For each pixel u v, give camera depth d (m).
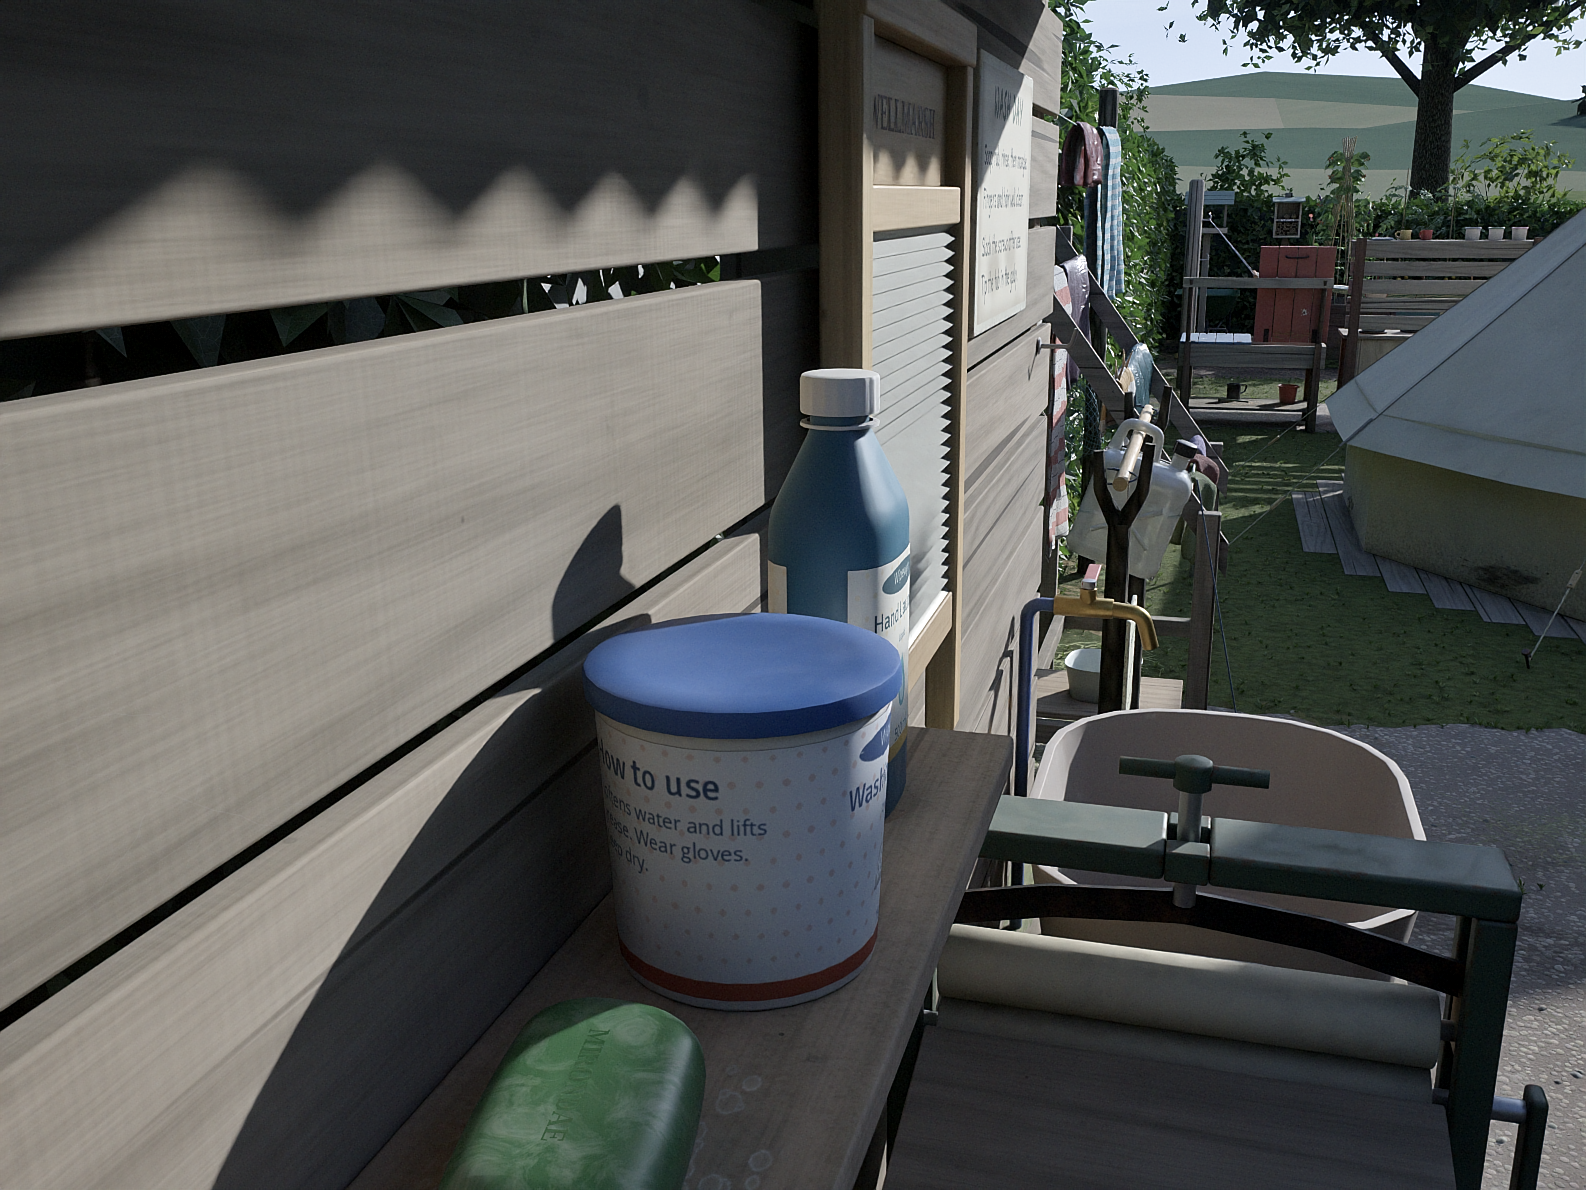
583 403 0.496
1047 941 0.990
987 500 1.438
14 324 0.260
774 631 0.506
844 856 0.459
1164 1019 0.954
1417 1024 0.908
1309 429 9.006
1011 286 1.427
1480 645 4.756
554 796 0.500
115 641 0.289
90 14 0.273
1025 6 1.455
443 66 0.395
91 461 0.280
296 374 0.340
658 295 0.567
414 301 1.010
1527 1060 2.478
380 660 0.384
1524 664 4.560
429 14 0.387
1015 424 1.605
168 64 0.293
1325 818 1.805
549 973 0.488
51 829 0.276
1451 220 13.648
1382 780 1.712
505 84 0.429
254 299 0.325
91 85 0.274
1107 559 2.350
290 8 0.330
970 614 1.382
